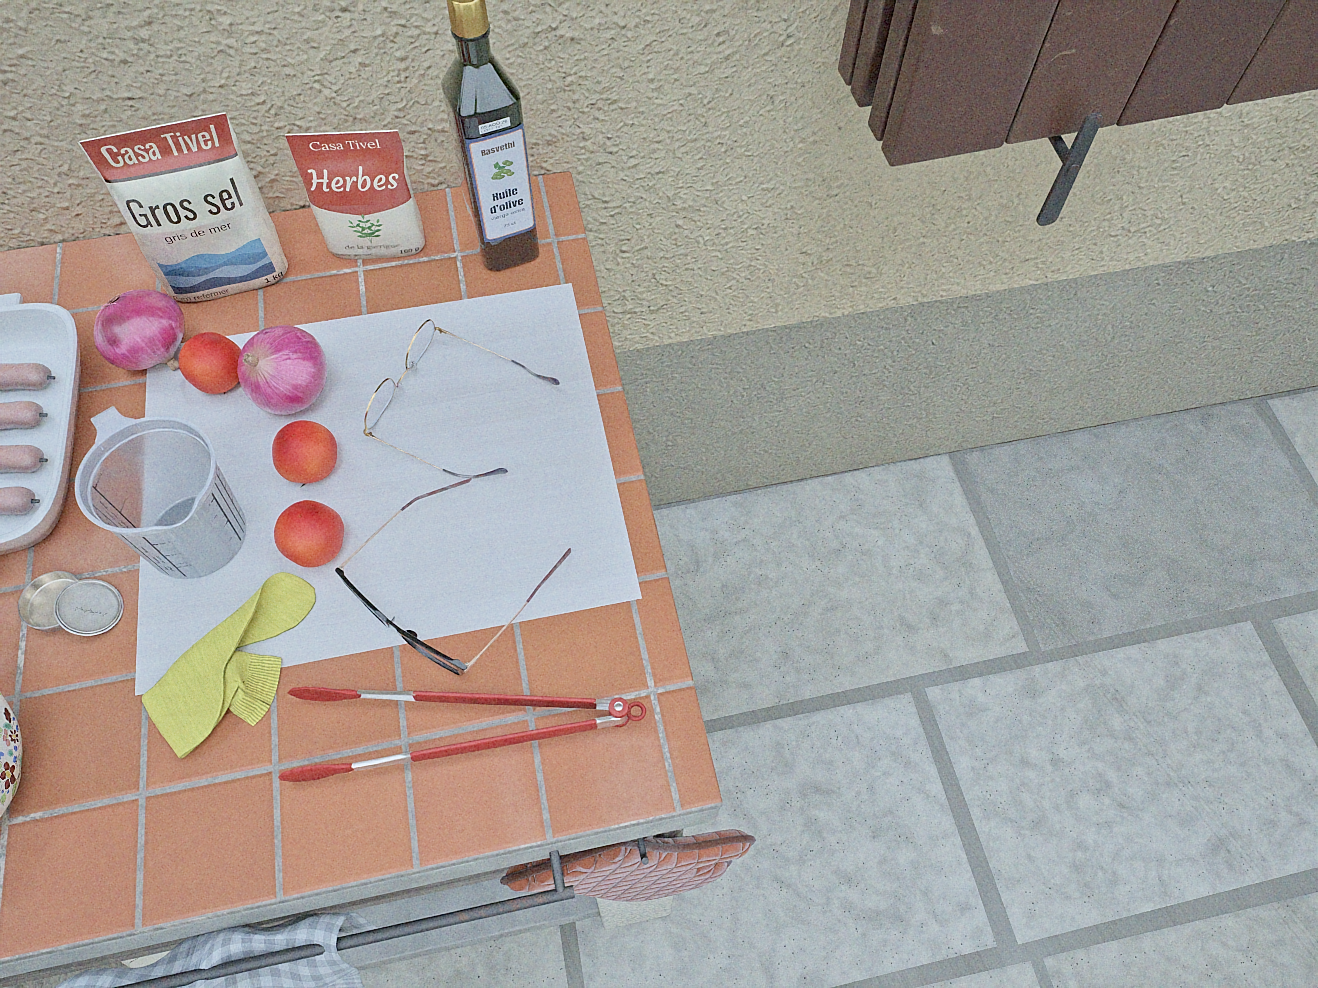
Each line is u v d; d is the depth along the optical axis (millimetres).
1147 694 1686
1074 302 1572
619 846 862
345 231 1027
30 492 899
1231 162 1367
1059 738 1647
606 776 807
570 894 807
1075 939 1501
